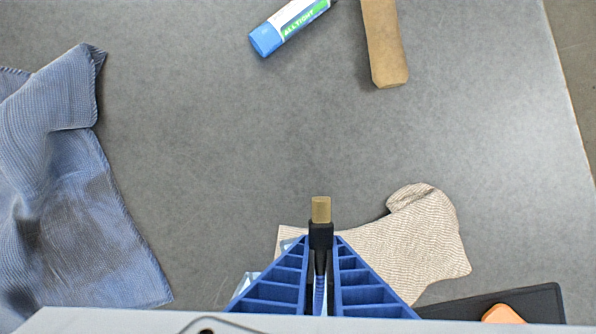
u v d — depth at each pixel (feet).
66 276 1.107
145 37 1.127
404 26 1.163
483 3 1.175
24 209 1.021
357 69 1.156
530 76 1.181
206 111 1.135
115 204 1.114
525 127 1.180
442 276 1.123
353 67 1.156
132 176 1.124
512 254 1.176
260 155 1.141
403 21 1.163
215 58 1.137
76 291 1.108
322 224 0.403
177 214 1.129
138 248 1.117
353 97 1.155
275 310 0.300
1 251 1.022
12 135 0.918
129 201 1.123
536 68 1.182
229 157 1.137
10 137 0.917
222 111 1.137
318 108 1.150
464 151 1.170
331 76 1.152
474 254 1.170
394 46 1.078
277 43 1.086
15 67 1.110
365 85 1.157
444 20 1.169
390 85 1.108
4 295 1.033
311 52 1.150
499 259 1.174
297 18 1.070
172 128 1.130
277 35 1.069
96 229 1.113
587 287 1.187
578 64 4.115
